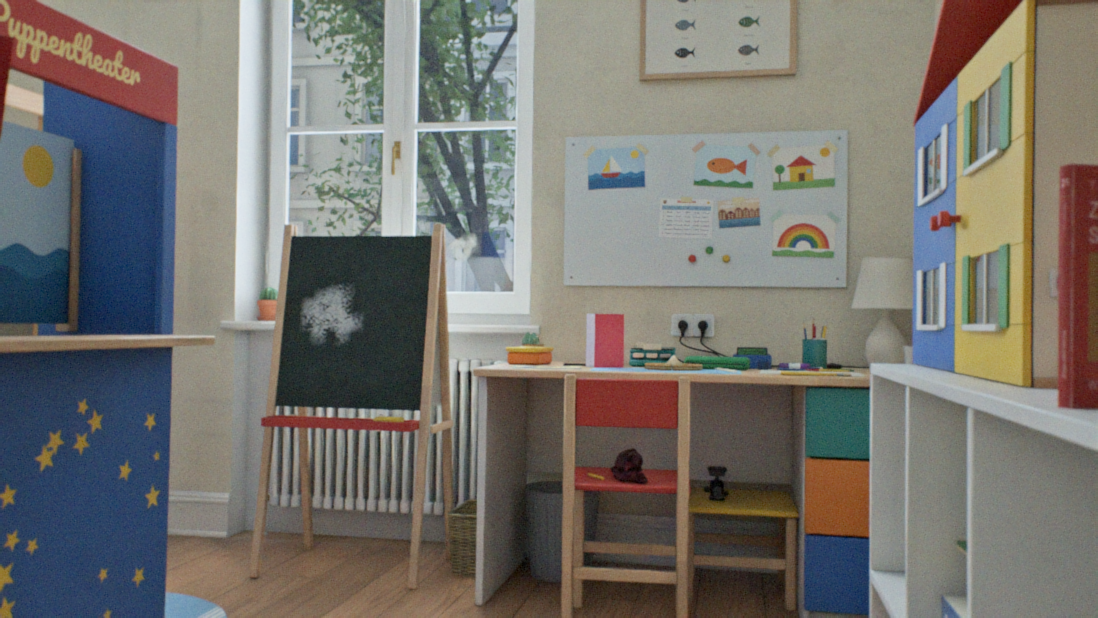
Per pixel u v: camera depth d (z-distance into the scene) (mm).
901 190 3262
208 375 3763
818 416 2660
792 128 3338
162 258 1995
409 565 3034
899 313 3255
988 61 1201
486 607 2846
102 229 2056
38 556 1657
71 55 1722
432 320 3165
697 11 3398
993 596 968
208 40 3793
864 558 2628
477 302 3740
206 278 3774
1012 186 1087
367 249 3265
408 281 3214
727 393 3280
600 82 3477
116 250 2049
